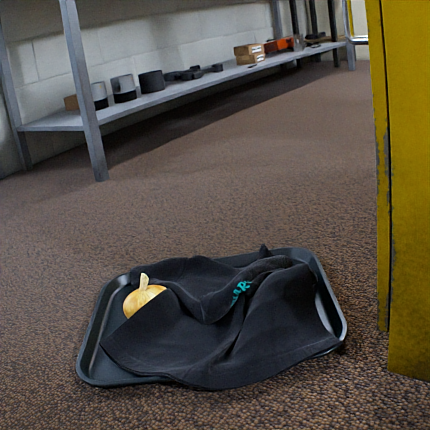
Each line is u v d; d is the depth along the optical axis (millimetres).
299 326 692
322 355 644
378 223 547
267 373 628
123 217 1305
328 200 1188
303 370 650
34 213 1467
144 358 720
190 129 2198
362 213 1086
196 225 1176
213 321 771
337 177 1327
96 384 654
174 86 2163
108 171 1768
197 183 1468
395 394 571
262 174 1449
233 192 1346
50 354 769
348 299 787
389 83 473
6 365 751
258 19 3383
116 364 717
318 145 1643
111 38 2378
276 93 2754
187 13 2796
